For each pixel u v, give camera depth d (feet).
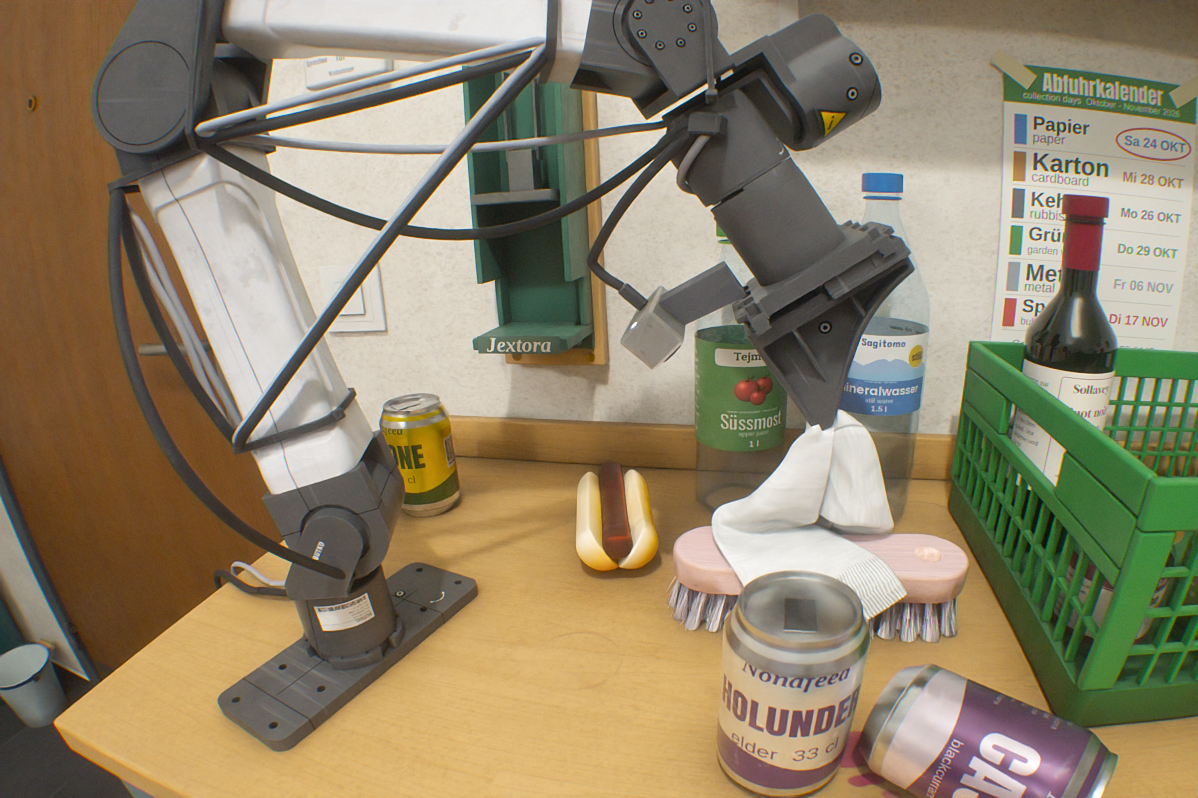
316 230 2.274
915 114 1.700
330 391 1.080
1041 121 1.594
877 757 0.860
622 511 1.690
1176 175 1.528
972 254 1.808
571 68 0.948
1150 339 1.727
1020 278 1.779
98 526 3.388
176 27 0.730
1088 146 1.581
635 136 1.914
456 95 1.979
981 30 1.555
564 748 1.049
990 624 1.288
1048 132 1.600
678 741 1.057
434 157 2.075
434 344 2.332
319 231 2.272
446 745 1.051
